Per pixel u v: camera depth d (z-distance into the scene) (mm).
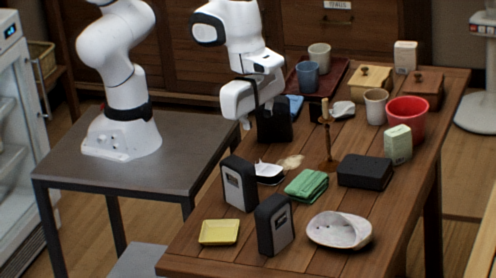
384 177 2687
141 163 2988
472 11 4395
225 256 2530
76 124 3208
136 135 2993
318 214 2563
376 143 2875
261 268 2479
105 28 2823
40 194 3032
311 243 2539
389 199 2655
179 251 2565
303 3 4137
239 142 3171
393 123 2812
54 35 4247
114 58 2842
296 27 4201
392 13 4029
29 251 3775
